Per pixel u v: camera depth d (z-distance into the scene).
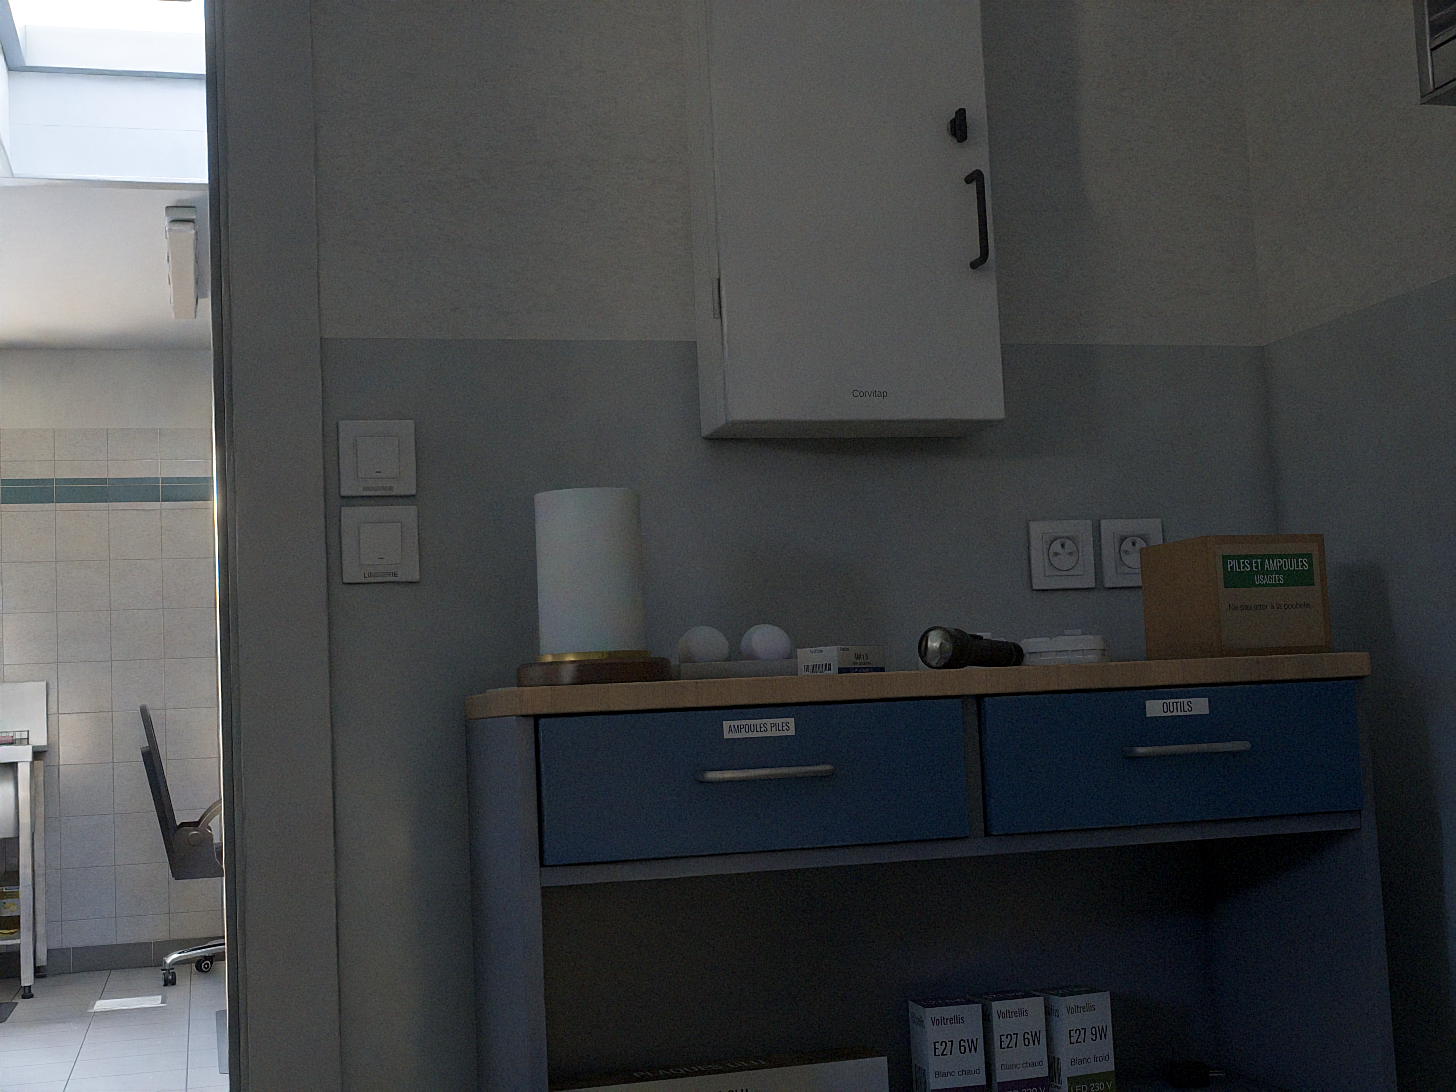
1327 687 1.933
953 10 2.165
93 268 6.219
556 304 2.128
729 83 2.081
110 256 6.077
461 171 2.114
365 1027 1.992
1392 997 2.141
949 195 2.140
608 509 1.850
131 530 7.447
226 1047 5.254
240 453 2.005
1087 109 2.337
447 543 2.067
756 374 2.055
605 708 1.728
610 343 2.140
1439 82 1.871
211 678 7.472
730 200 2.067
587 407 2.126
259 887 1.965
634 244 2.160
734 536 2.157
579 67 2.164
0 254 5.988
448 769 2.042
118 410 7.480
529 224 2.129
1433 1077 2.073
